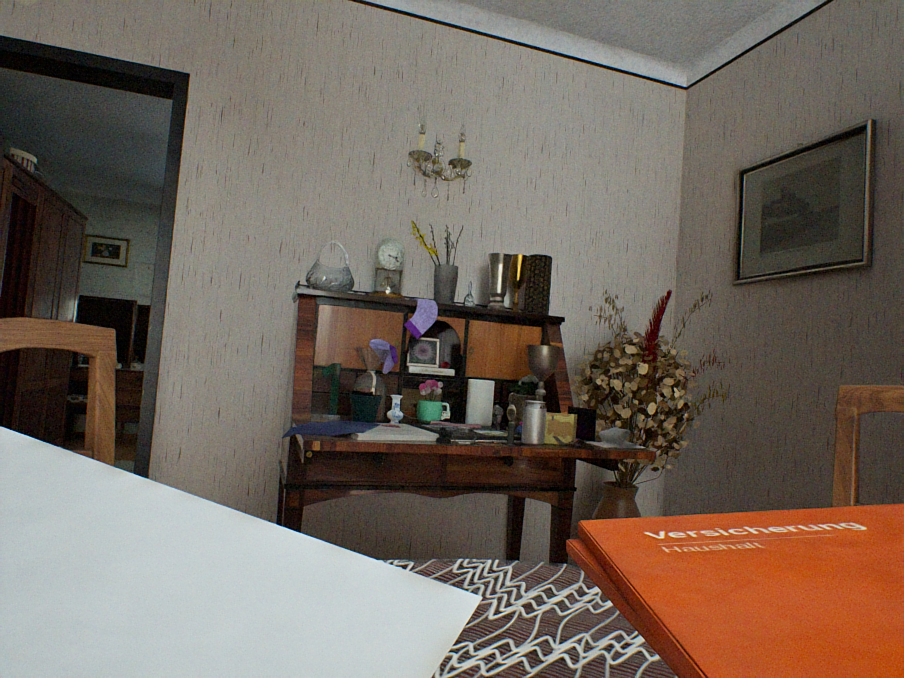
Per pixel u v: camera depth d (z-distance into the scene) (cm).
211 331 225.6
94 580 15.0
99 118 417.0
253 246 231.3
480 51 264.0
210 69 228.0
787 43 240.7
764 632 20.1
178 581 15.3
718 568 26.6
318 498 190.6
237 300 228.9
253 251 231.2
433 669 13.2
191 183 224.8
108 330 80.3
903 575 24.5
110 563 15.8
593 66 282.4
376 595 15.6
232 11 231.1
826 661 18.0
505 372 234.6
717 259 268.1
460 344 229.8
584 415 194.1
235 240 229.2
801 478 217.2
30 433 419.4
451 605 15.5
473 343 230.7
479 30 264.0
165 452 219.4
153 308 218.5
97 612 13.8
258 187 232.5
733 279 254.1
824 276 215.7
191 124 225.3
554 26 266.3
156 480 218.2
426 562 59.8
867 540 29.3
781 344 231.0
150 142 459.2
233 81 230.5
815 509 35.8
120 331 614.6
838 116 215.7
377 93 248.6
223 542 17.3
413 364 229.3
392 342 220.5
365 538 242.0
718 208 270.3
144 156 494.6
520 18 262.2
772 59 247.5
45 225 411.2
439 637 14.2
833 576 24.8
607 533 33.1
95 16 215.8
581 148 279.0
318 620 14.3
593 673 40.8
